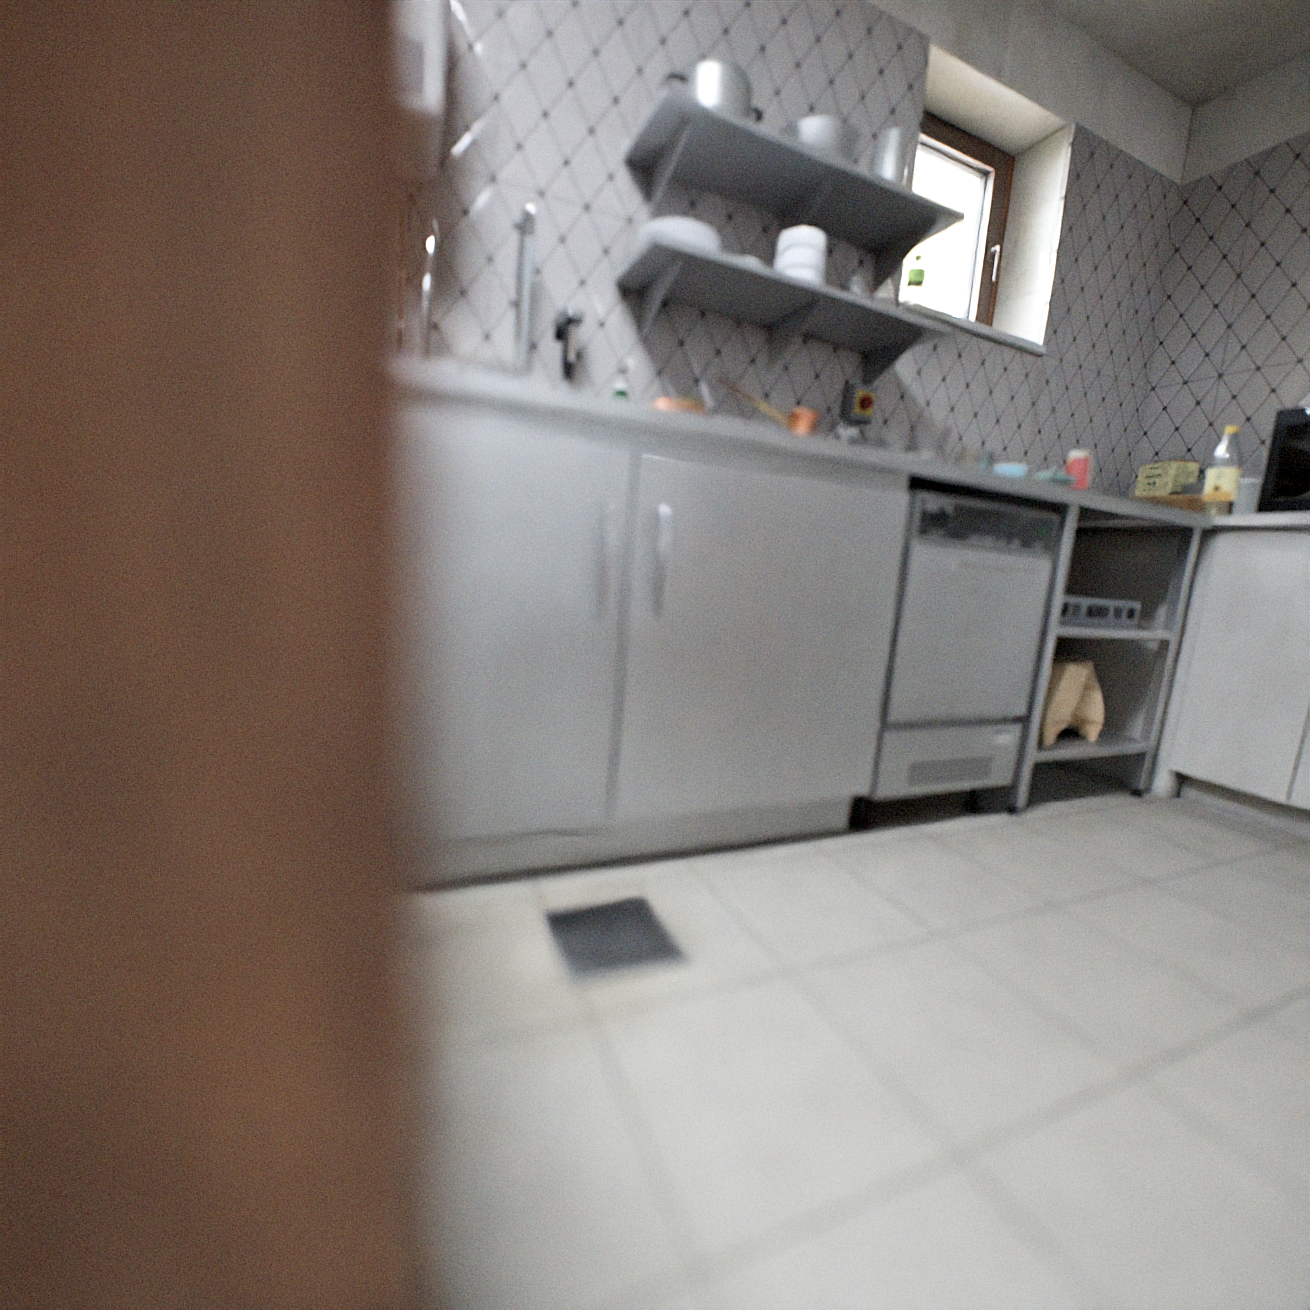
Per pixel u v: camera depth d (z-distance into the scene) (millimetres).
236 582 175
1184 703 1899
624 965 950
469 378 940
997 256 2278
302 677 187
